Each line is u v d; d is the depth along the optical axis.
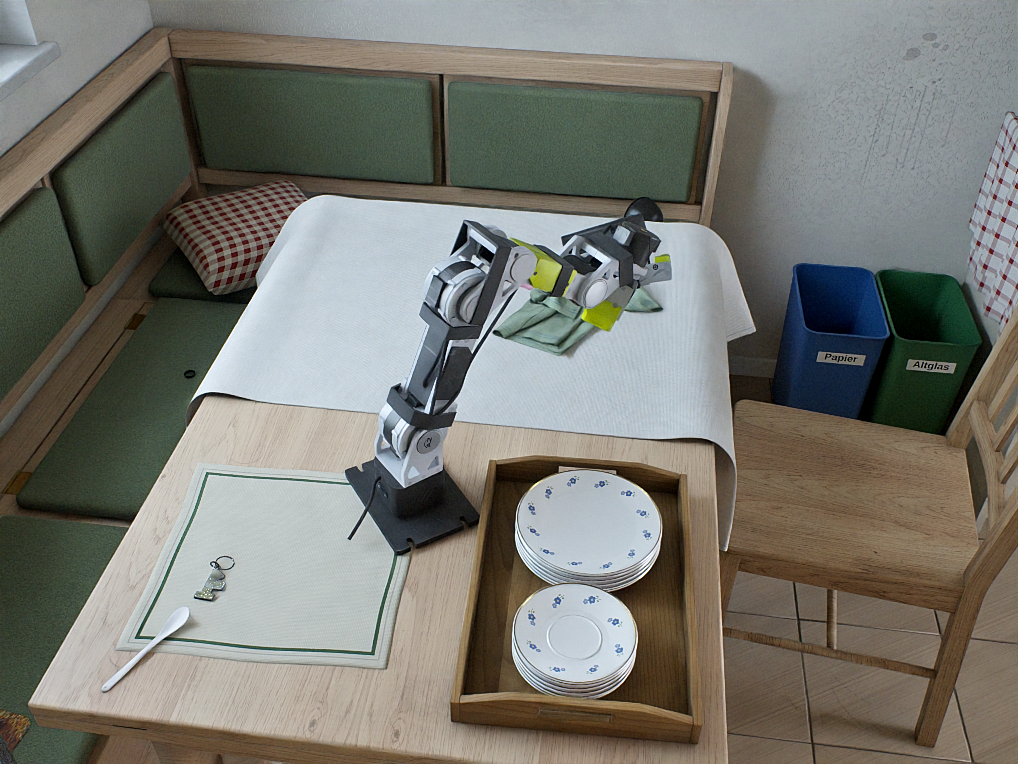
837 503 1.834
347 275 1.859
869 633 2.168
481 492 1.427
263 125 2.499
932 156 2.406
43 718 1.165
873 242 2.567
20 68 1.896
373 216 2.017
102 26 2.223
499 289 1.242
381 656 1.207
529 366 1.653
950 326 2.547
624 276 1.370
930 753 1.947
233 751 1.166
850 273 2.600
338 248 1.931
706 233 1.976
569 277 1.314
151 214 2.371
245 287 2.315
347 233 1.974
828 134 2.405
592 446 1.506
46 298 1.962
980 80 2.280
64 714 1.152
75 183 2.028
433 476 1.355
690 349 1.675
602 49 2.348
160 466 1.871
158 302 2.293
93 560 1.691
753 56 2.313
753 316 2.754
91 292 2.194
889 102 2.338
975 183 2.434
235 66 2.451
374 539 1.354
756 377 2.862
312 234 1.945
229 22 2.425
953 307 2.541
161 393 2.038
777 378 2.727
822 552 1.741
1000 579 2.291
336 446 1.498
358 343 1.696
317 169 2.556
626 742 1.123
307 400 1.578
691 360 1.651
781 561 1.737
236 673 1.187
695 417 1.538
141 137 2.287
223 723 1.135
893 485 1.873
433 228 1.993
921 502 1.839
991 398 1.871
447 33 2.372
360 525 1.374
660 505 1.399
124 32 2.321
